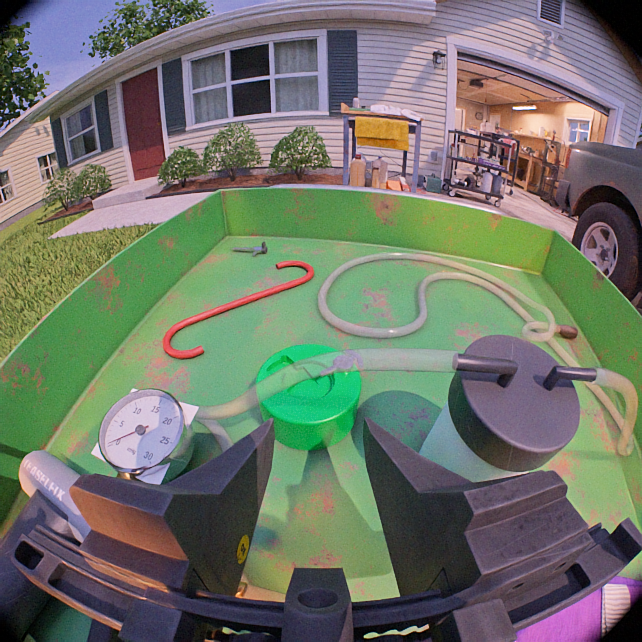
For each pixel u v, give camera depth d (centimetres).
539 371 9.3
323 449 15.3
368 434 10.6
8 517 8.6
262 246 33.8
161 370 20.1
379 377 19.3
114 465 10.7
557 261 26.8
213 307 26.1
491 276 30.3
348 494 13.2
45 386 14.0
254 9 190.1
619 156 74.3
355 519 12.1
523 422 7.7
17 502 9.7
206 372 20.0
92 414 16.5
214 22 205.4
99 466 13.5
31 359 12.8
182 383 19.1
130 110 337.0
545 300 26.5
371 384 18.9
